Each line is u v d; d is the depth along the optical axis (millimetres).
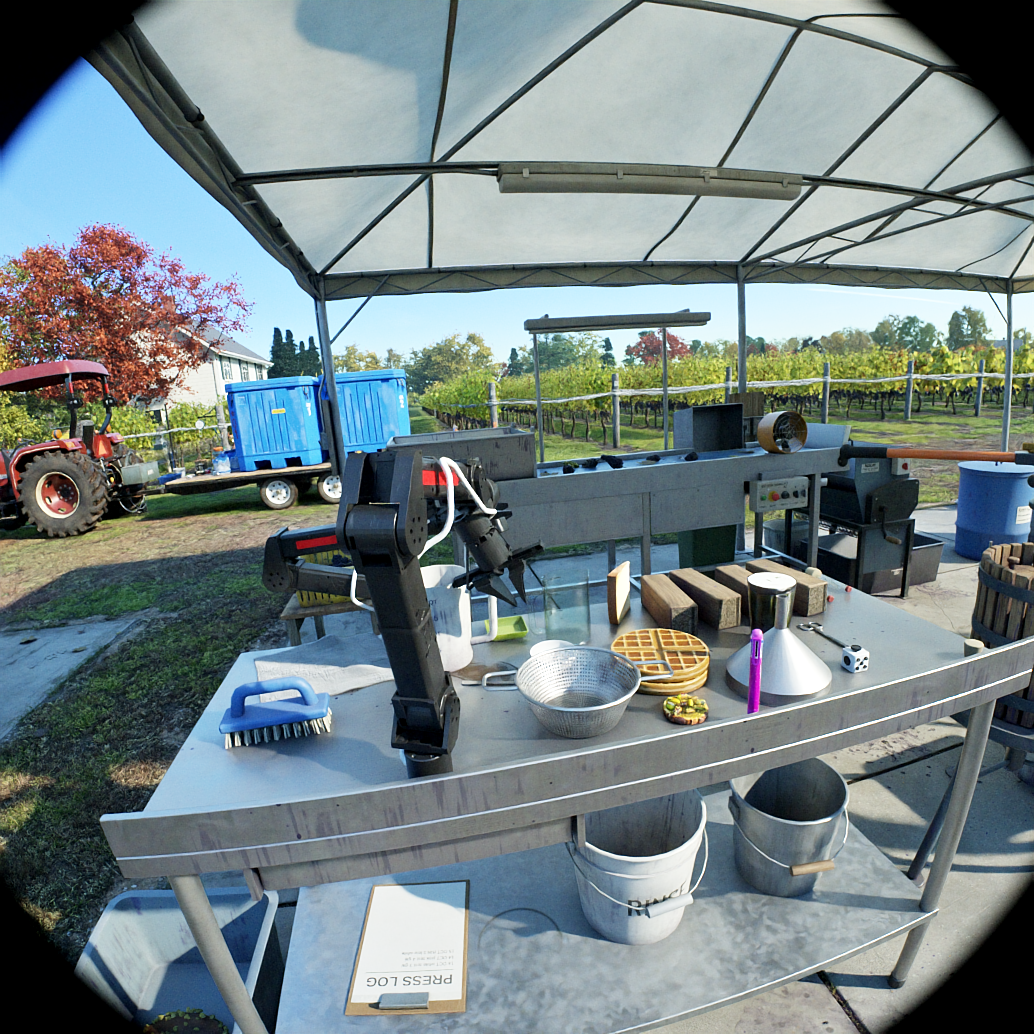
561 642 1035
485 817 668
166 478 12405
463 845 753
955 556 3784
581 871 1004
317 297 3417
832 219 3375
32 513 6905
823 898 1070
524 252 3514
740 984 913
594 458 3283
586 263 3690
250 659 1133
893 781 1729
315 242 2902
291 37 1182
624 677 873
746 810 1094
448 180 2759
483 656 1078
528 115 2388
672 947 1012
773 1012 1058
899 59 2078
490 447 2587
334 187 2213
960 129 2493
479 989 959
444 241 3234
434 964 1011
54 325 20415
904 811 1589
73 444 7004
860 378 14863
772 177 1973
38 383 7771
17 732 2349
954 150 2668
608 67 2151
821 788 1180
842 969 1126
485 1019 898
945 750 1837
